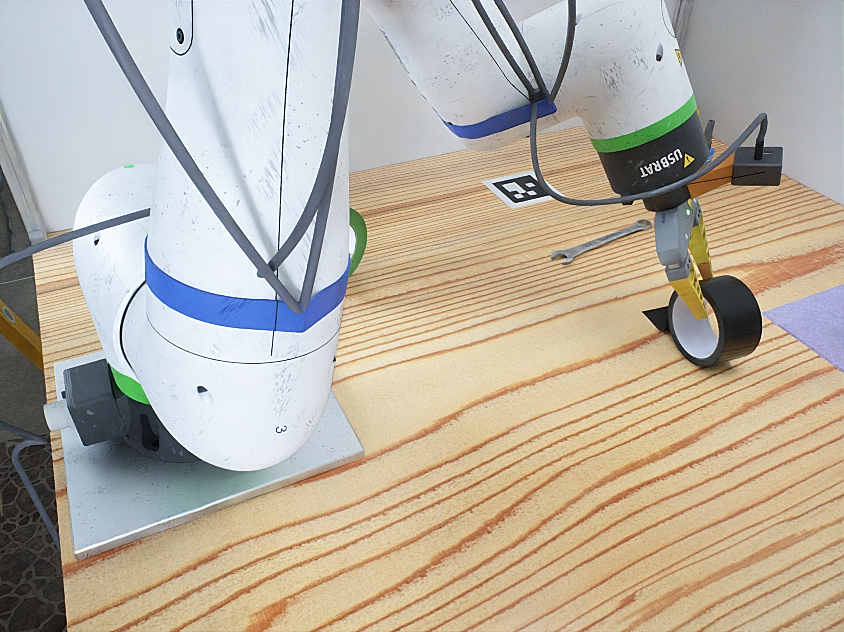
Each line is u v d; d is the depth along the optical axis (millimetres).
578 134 1298
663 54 636
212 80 344
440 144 1211
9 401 1743
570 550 612
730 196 1119
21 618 1310
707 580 593
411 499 651
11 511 1491
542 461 689
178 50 351
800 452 704
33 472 1572
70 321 849
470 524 631
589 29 629
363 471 676
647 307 888
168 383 434
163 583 583
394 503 648
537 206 1086
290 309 395
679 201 716
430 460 688
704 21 1244
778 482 675
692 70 1296
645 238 1017
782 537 627
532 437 714
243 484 646
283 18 329
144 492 637
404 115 1148
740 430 726
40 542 1434
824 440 717
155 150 1003
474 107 670
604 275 942
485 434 716
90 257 538
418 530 625
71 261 949
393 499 651
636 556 609
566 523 634
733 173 680
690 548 616
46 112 915
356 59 1058
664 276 942
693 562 605
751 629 560
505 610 568
